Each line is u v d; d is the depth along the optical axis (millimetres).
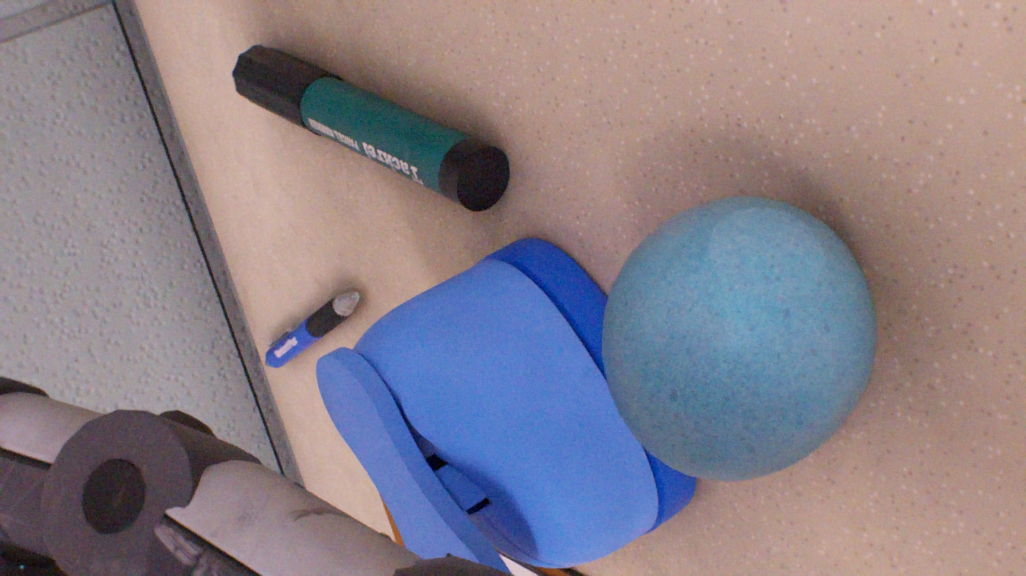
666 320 264
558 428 360
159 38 576
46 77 582
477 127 394
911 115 259
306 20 453
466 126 399
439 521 360
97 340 630
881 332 293
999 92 240
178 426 213
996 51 237
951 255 267
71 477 212
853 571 342
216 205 615
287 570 193
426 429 361
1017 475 280
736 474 284
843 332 260
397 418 363
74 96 591
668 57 309
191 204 639
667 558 420
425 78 405
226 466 209
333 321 536
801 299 256
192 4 529
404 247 472
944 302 274
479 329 364
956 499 298
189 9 533
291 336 583
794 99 283
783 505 354
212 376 672
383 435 365
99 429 213
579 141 354
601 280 377
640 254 277
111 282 626
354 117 418
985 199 254
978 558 301
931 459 299
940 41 245
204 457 210
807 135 284
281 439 707
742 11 283
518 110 371
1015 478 281
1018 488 281
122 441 210
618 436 366
